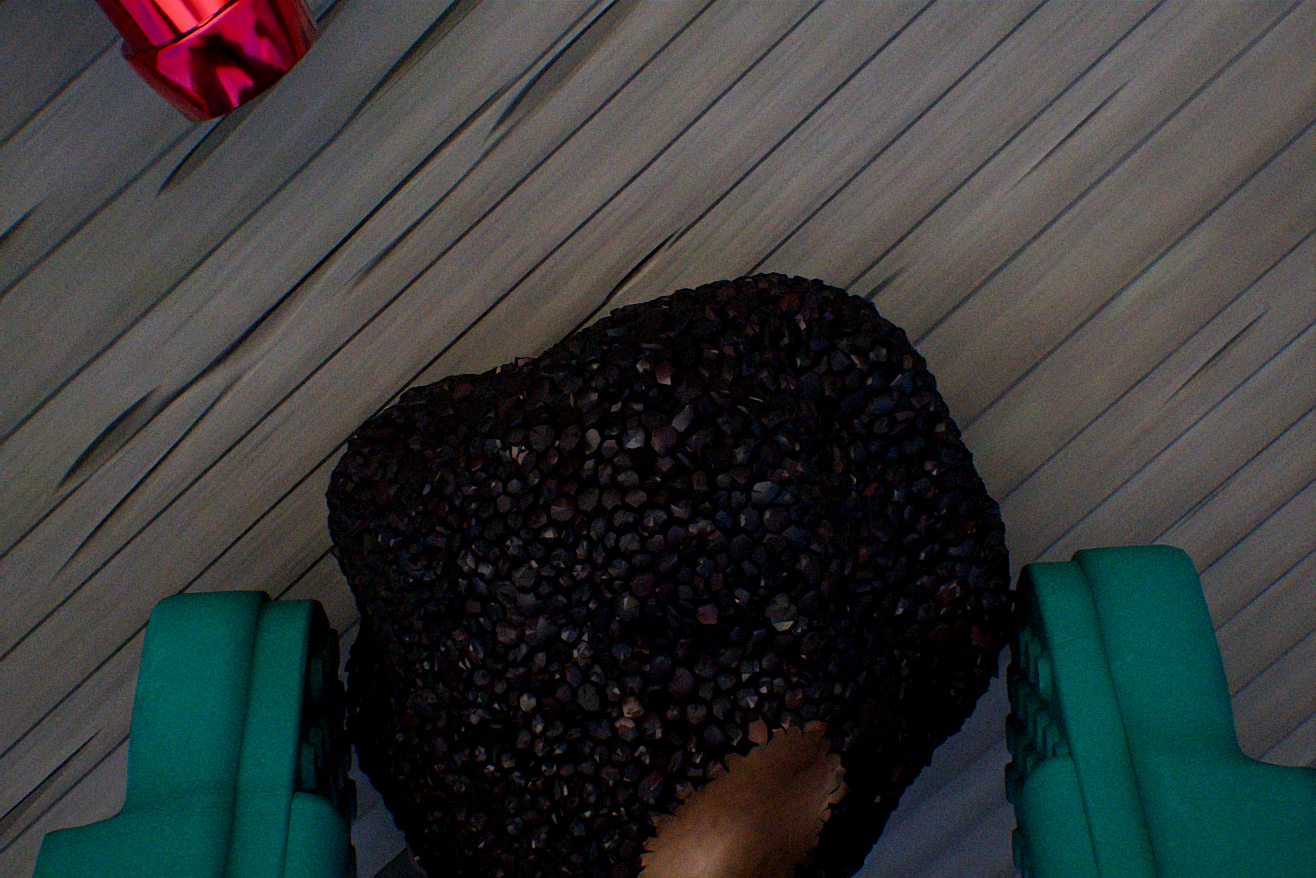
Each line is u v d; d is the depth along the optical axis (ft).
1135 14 0.679
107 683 0.735
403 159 0.675
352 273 0.687
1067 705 0.630
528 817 0.612
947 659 0.660
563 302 0.697
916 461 0.649
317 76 0.665
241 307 0.689
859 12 0.669
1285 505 0.740
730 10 0.665
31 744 0.741
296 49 0.596
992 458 0.724
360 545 0.647
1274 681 0.766
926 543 0.653
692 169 0.683
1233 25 0.683
